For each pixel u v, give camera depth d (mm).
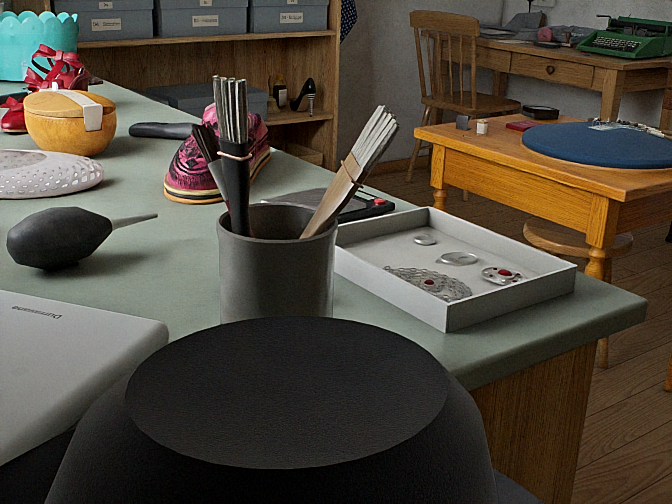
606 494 1907
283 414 290
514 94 4662
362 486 254
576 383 740
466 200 4009
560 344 668
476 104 3895
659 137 2073
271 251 523
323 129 3708
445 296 714
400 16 4193
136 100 1505
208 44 3586
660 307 2913
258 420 285
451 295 716
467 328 665
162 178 1037
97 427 272
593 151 1958
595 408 2263
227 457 253
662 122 3809
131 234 844
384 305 702
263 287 535
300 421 287
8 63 1620
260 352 326
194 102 3225
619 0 4001
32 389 513
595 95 4222
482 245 825
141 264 769
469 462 288
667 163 1932
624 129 2074
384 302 707
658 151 1970
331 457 258
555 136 2065
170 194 955
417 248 822
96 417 279
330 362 328
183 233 852
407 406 296
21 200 937
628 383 2398
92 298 695
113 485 251
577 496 1898
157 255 792
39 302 633
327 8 3512
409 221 870
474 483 289
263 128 1087
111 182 1014
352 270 743
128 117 1367
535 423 720
